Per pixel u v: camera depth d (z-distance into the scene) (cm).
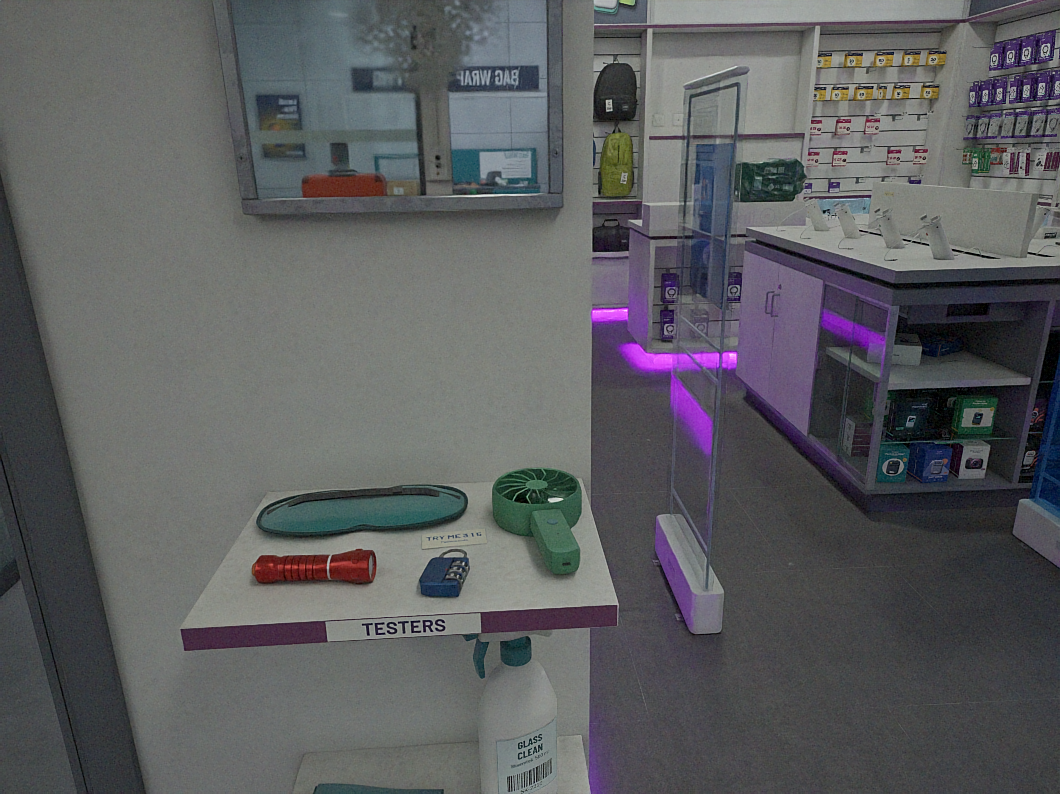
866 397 285.8
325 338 75.0
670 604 221.6
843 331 299.3
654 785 159.2
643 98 552.0
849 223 323.5
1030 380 257.9
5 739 176.0
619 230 577.5
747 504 282.6
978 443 271.8
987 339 279.4
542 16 66.0
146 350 74.3
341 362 75.9
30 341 72.1
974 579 232.2
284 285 73.1
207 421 77.0
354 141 68.2
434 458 79.9
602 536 261.0
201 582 82.8
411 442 79.2
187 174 69.4
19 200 69.2
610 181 571.6
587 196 72.3
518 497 76.6
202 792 91.8
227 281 72.6
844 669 193.3
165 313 73.2
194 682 86.8
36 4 64.4
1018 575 234.1
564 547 61.7
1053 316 250.2
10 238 69.2
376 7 64.8
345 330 74.9
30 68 65.8
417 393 77.5
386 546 68.2
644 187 565.0
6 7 64.3
